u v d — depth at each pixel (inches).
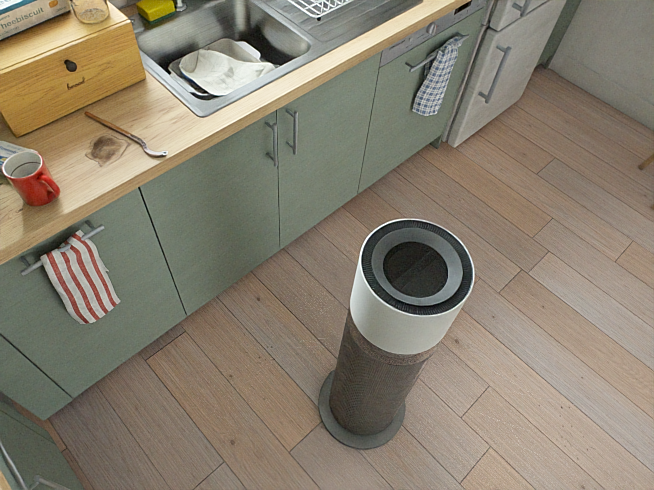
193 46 64.09
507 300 83.90
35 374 57.55
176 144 49.14
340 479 66.94
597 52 109.90
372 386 54.10
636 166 103.43
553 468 69.48
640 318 83.61
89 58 48.04
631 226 94.46
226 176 58.97
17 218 43.17
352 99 67.61
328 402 71.66
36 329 52.84
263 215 70.68
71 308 51.33
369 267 41.27
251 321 78.71
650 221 95.45
